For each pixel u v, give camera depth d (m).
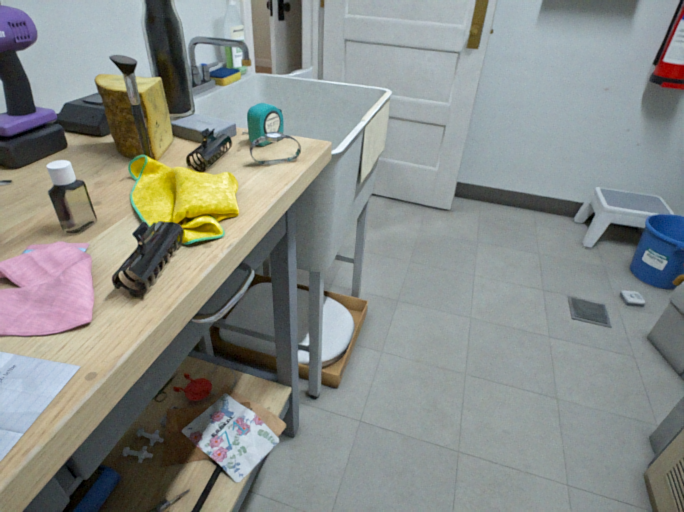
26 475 0.290
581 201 2.411
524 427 1.332
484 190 2.549
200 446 0.978
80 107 0.782
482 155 2.443
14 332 0.378
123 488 0.898
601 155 2.250
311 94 1.386
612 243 2.253
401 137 2.344
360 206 1.296
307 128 1.450
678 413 1.203
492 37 2.112
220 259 0.488
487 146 2.407
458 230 2.297
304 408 1.356
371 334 1.636
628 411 1.396
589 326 1.721
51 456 0.308
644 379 1.508
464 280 1.938
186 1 1.168
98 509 0.847
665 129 2.096
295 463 1.208
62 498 0.404
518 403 1.404
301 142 0.796
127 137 0.677
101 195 0.596
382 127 1.268
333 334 1.546
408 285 1.891
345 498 1.135
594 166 2.290
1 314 0.395
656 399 1.439
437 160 2.337
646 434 1.328
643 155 2.188
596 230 2.163
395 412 1.358
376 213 2.413
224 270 0.503
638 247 1.992
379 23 2.071
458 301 1.816
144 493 0.891
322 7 2.169
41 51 0.812
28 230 0.517
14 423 0.308
